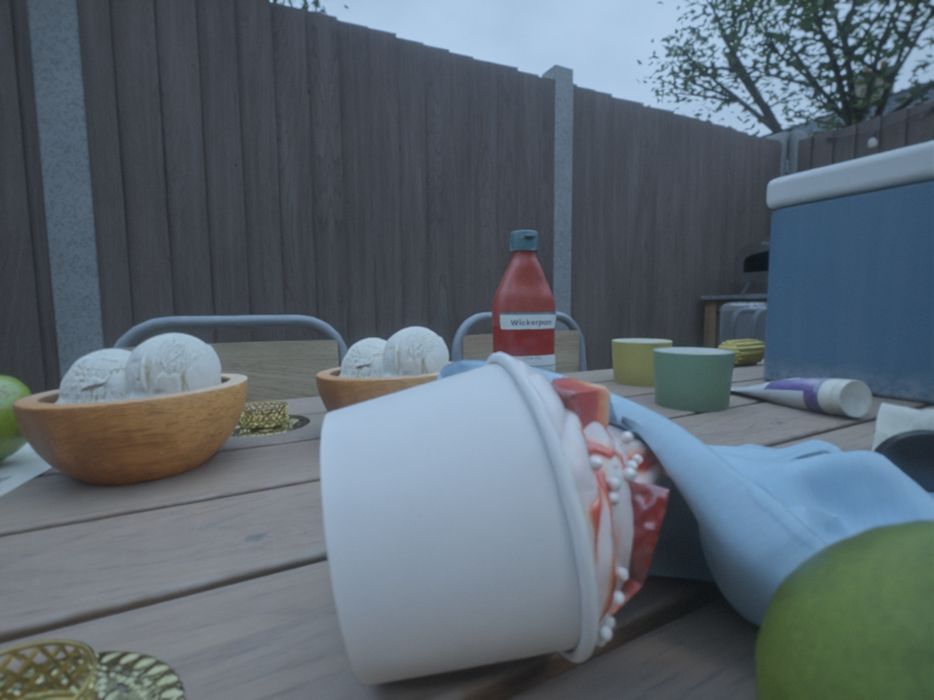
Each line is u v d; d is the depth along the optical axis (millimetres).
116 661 139
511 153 1791
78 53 1174
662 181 2191
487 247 1775
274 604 166
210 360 308
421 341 359
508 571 104
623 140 2053
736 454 312
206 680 132
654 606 164
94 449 255
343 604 102
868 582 71
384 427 121
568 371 1116
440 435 117
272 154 1400
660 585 175
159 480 288
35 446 260
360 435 120
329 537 104
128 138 1241
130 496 263
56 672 124
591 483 110
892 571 70
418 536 104
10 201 1139
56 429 250
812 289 577
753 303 2134
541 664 140
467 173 1710
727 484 132
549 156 1877
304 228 1460
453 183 1694
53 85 1156
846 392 420
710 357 450
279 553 201
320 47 1445
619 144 2047
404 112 1587
